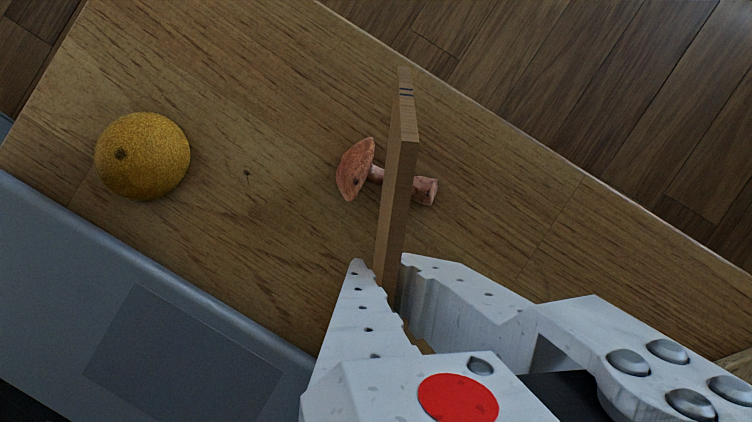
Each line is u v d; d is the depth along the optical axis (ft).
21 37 3.475
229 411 0.907
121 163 0.856
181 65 0.946
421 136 0.930
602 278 0.923
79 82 0.956
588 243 0.922
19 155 0.965
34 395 0.923
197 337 0.905
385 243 0.418
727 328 0.915
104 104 0.955
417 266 0.443
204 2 0.941
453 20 3.340
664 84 3.292
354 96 0.933
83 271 0.912
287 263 0.948
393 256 0.398
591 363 0.262
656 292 0.919
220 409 0.907
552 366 0.316
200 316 0.905
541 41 3.318
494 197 0.927
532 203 0.924
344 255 0.943
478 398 0.230
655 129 3.302
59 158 0.962
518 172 0.924
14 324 0.921
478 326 0.359
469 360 0.264
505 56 3.332
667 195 3.313
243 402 0.905
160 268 0.922
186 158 0.932
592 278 0.924
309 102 0.937
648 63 3.292
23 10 3.469
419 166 0.932
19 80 3.484
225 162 0.948
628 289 0.921
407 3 3.350
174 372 0.909
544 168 0.922
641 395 0.229
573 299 0.316
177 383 0.910
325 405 0.232
